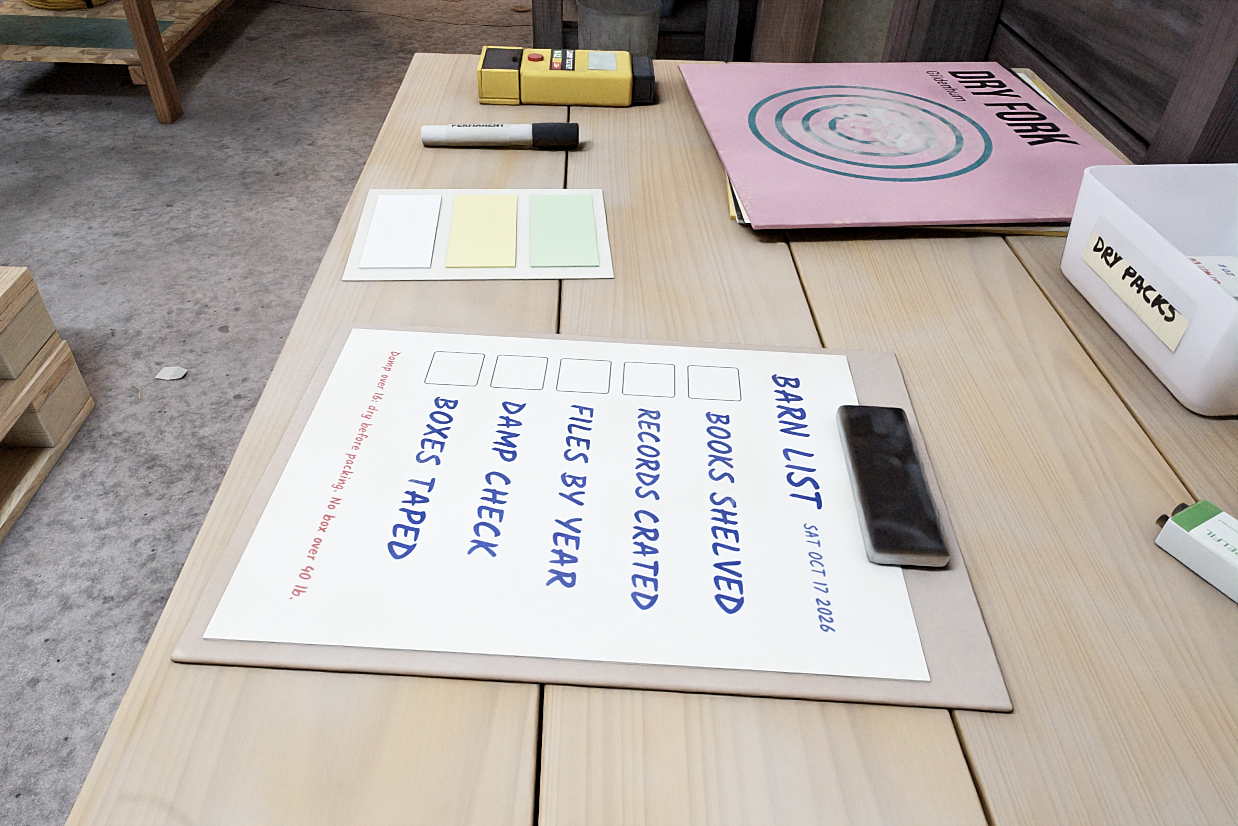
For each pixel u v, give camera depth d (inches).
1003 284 22.65
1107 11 37.90
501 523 15.47
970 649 13.86
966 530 16.02
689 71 32.12
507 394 18.22
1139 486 17.07
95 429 61.47
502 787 12.06
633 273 22.45
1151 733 13.04
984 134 28.52
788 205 24.26
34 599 50.43
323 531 15.19
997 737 12.90
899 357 20.05
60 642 48.32
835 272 22.83
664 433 17.46
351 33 127.74
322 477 16.19
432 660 13.36
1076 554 15.67
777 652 13.63
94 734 44.33
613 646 13.61
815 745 12.69
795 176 25.68
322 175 92.69
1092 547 15.81
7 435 57.87
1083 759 12.69
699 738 12.71
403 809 11.78
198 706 12.83
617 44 94.52
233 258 79.39
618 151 28.10
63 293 74.14
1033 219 24.21
